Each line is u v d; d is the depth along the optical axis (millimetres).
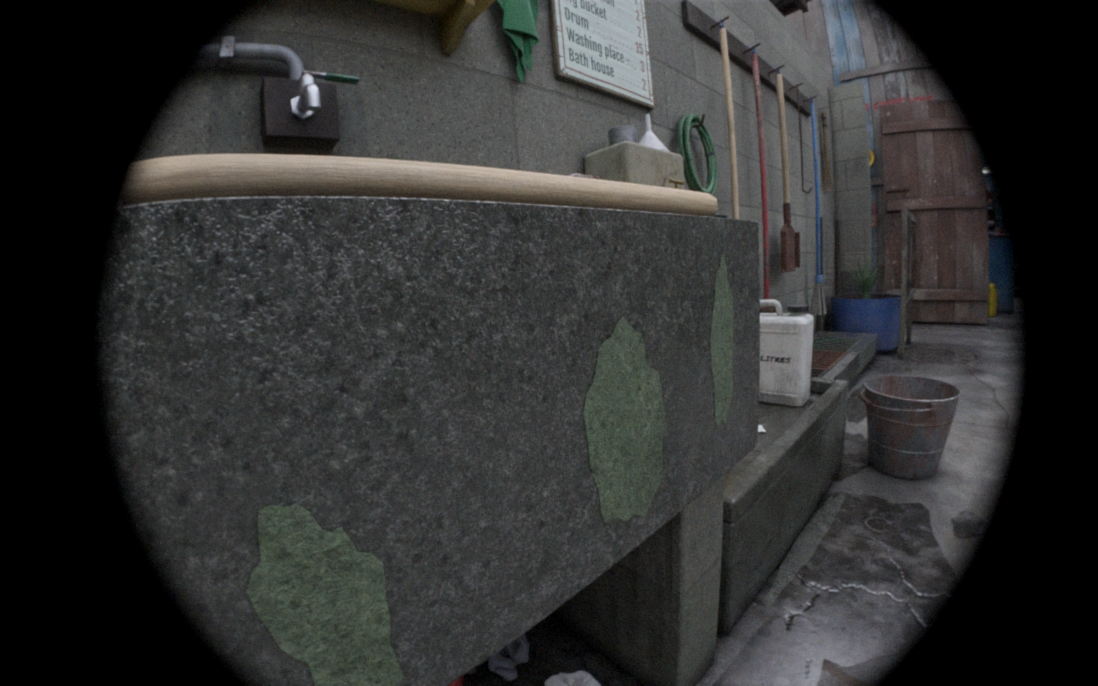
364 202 187
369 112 739
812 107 2289
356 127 725
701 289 402
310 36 647
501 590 260
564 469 291
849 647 623
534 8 941
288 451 172
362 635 197
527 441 265
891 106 3241
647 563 573
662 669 587
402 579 212
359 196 186
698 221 390
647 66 1267
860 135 2743
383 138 763
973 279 3091
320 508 182
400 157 790
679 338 381
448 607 233
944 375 1993
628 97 1214
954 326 3201
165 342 138
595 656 700
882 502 1031
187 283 142
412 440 212
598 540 323
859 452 1328
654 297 349
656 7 1314
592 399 304
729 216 1745
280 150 644
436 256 214
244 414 159
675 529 524
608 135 1114
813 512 1044
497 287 241
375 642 202
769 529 790
